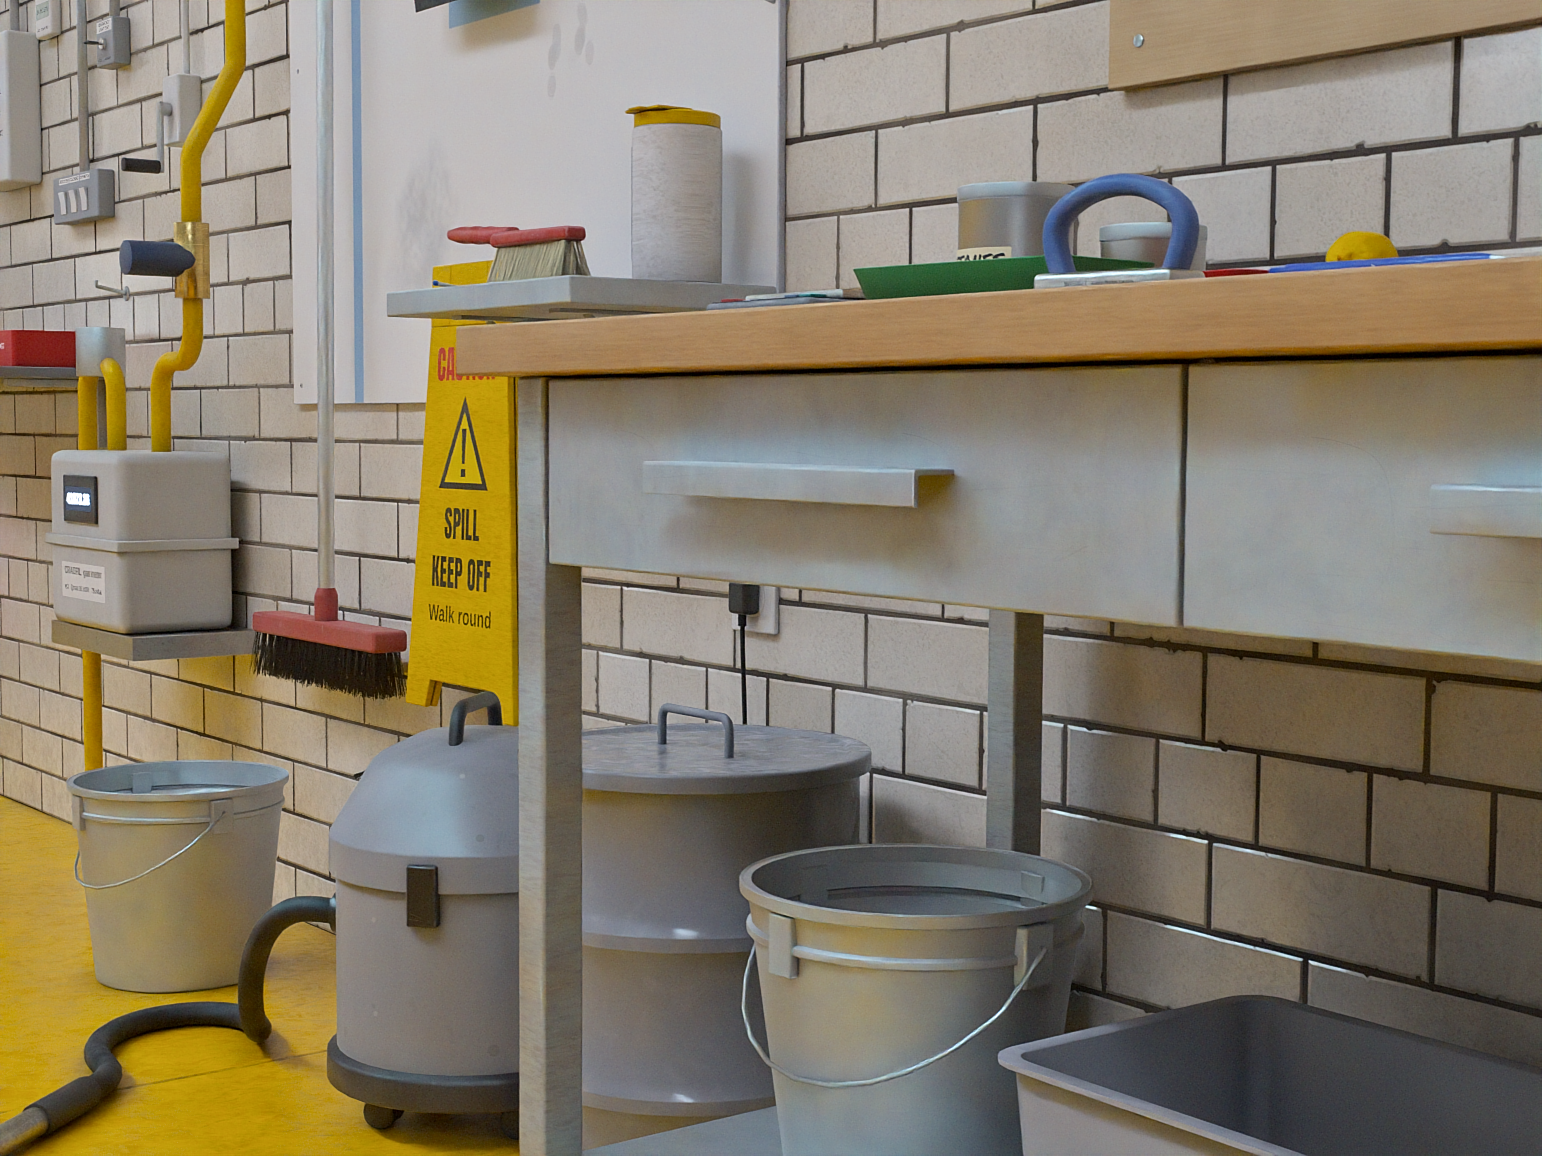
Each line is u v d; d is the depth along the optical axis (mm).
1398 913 1862
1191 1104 1682
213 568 3654
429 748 2515
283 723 3622
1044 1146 1543
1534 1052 1763
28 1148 2469
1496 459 1061
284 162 3533
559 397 1738
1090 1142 1505
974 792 2280
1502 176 1754
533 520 1772
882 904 1951
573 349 1639
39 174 4416
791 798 2126
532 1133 1812
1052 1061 1592
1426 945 1841
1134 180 1316
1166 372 1227
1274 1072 1714
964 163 2254
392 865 2439
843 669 2445
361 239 3303
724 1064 2117
